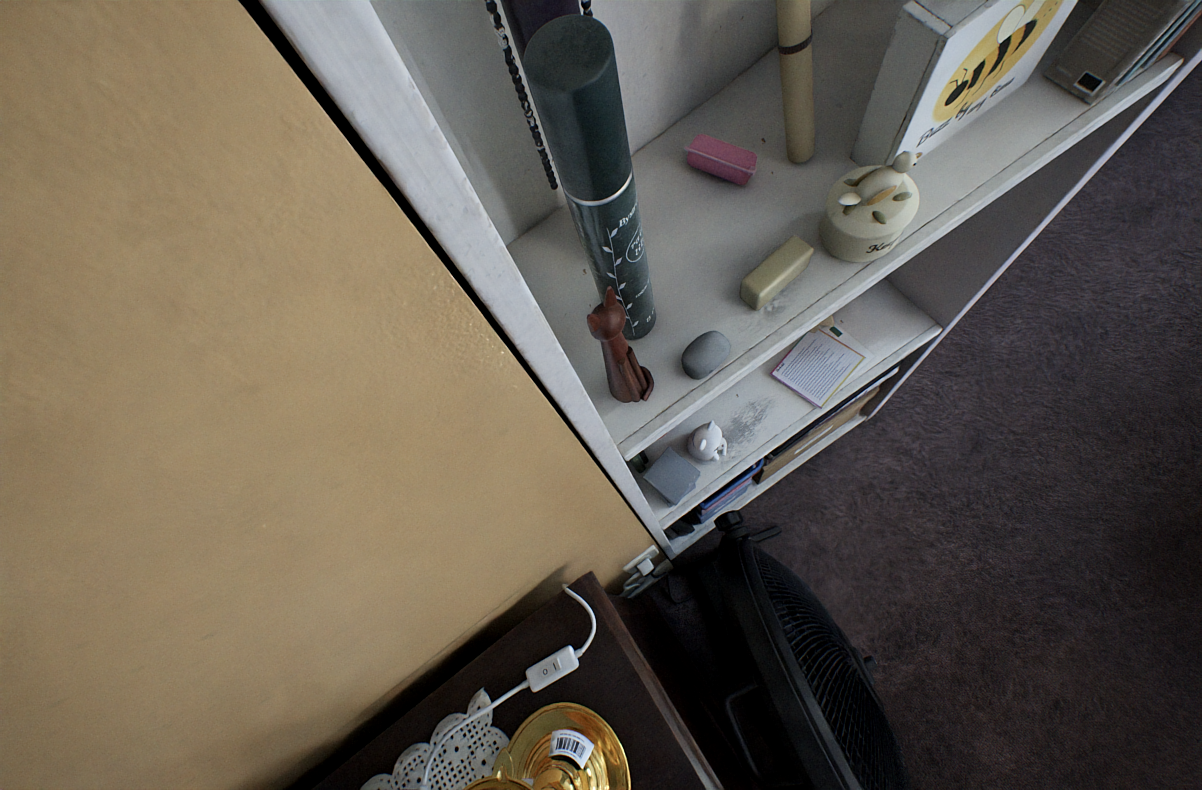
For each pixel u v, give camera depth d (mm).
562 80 297
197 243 156
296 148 151
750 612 922
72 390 170
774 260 527
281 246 169
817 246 558
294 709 518
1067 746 1233
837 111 601
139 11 119
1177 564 1300
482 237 209
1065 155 681
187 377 186
